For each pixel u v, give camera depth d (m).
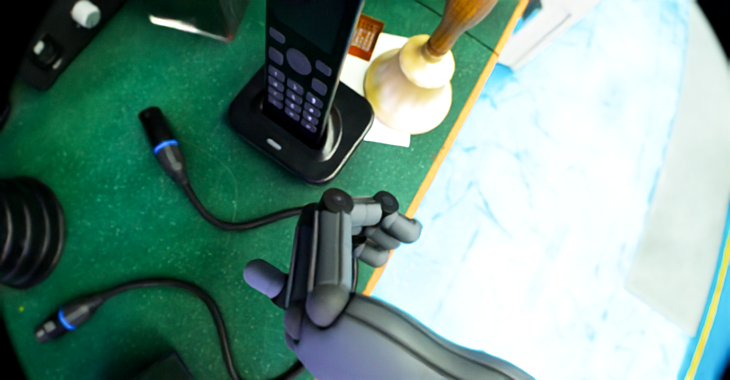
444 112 0.299
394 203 0.138
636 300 1.149
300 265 0.122
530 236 1.088
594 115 1.188
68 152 0.245
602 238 1.142
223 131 0.270
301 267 0.122
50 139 0.242
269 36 0.172
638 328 1.141
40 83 0.227
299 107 0.216
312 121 0.221
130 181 0.252
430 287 1.011
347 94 0.259
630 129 1.218
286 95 0.213
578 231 1.125
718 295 1.247
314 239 0.114
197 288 0.250
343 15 0.136
